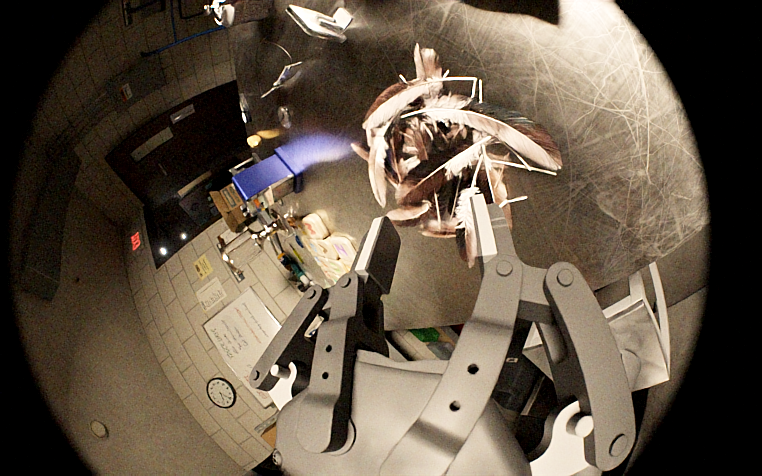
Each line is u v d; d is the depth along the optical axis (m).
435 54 0.096
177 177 1.679
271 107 0.309
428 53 0.098
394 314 0.489
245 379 1.166
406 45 0.103
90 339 0.350
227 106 1.551
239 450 0.841
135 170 1.105
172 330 1.153
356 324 0.065
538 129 0.075
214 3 0.073
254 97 0.330
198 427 0.807
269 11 0.130
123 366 0.544
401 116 0.159
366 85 0.158
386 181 0.231
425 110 0.126
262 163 0.372
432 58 0.100
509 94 0.081
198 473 0.384
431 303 0.322
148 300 1.172
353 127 0.210
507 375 0.927
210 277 1.454
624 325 0.107
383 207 0.267
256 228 1.744
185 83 1.013
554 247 0.115
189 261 1.455
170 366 1.004
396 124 0.162
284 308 1.502
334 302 0.077
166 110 1.059
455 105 0.107
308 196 0.436
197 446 0.615
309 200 0.445
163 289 1.271
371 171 0.221
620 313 0.121
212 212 5.452
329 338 0.059
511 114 0.090
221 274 1.491
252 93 0.325
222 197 1.479
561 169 0.082
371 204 0.283
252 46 0.211
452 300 0.271
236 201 1.382
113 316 0.709
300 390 0.068
